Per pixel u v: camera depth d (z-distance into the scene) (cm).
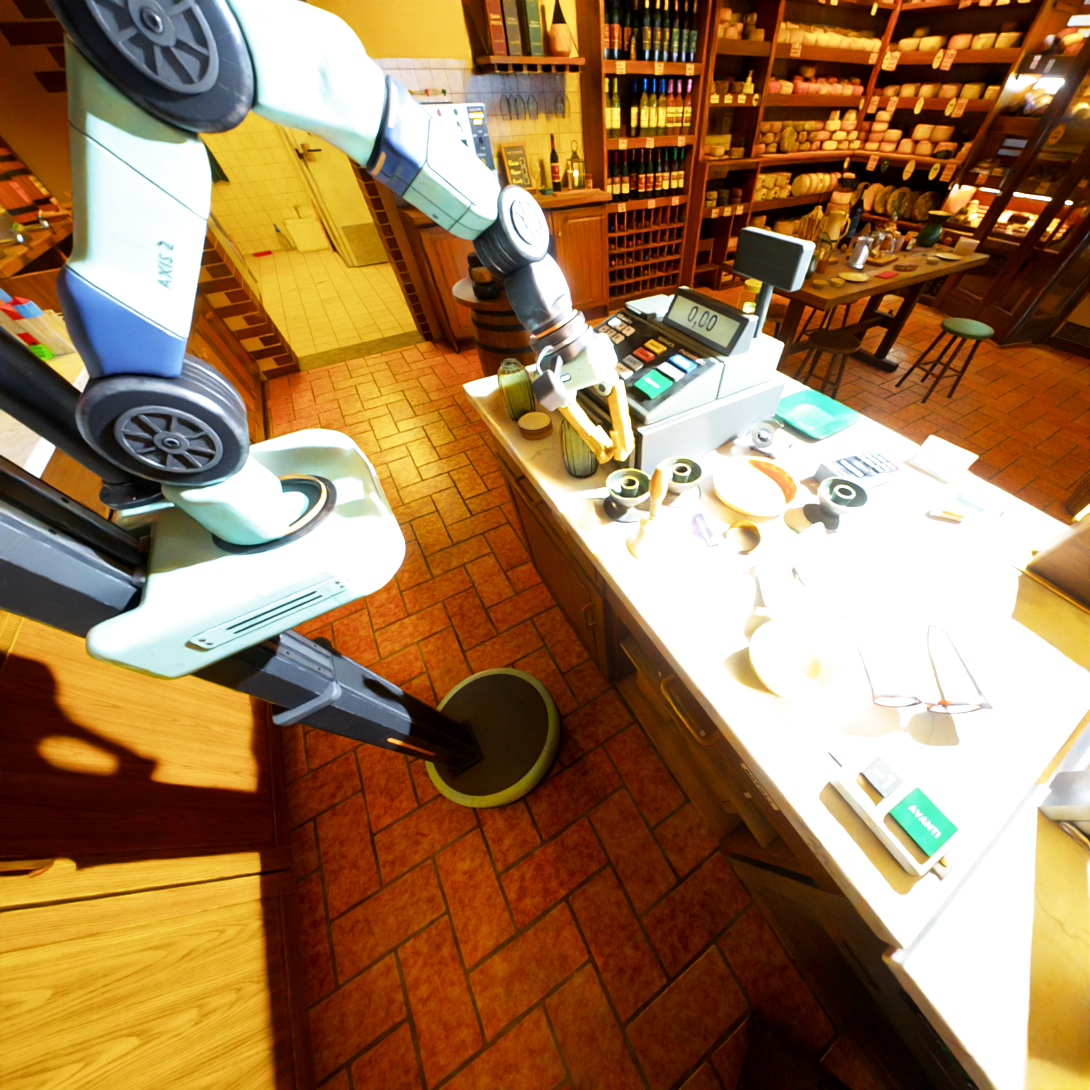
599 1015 88.2
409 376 289.0
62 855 57.9
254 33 17.5
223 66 17.2
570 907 100.6
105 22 14.9
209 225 342.4
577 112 273.7
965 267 218.5
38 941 50.7
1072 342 307.3
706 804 104.0
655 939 96.4
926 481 68.6
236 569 31.4
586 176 281.5
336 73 19.6
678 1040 85.5
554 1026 87.2
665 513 63.9
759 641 47.4
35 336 109.5
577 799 116.1
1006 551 58.2
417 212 244.3
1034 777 39.0
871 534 60.6
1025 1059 28.9
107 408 22.4
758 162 329.6
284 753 124.7
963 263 214.3
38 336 109.7
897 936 31.7
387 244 273.0
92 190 17.8
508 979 92.1
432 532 186.5
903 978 33.3
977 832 36.1
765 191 354.6
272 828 97.8
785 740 41.7
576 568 85.0
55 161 180.6
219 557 32.2
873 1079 75.0
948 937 33.6
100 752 69.7
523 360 195.6
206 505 28.4
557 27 225.9
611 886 103.1
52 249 161.7
